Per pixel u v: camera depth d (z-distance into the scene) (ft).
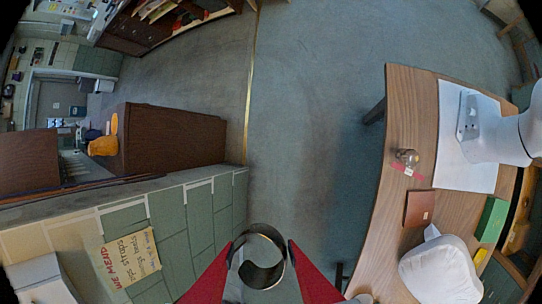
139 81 6.600
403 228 1.268
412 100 1.155
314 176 4.022
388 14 2.813
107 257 1.242
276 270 0.533
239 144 4.672
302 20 3.680
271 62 4.122
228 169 4.039
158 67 5.911
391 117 1.250
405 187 1.250
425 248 0.896
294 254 0.434
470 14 1.456
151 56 6.150
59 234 0.699
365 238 1.425
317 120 3.874
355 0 3.059
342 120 3.668
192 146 3.655
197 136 3.763
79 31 3.234
